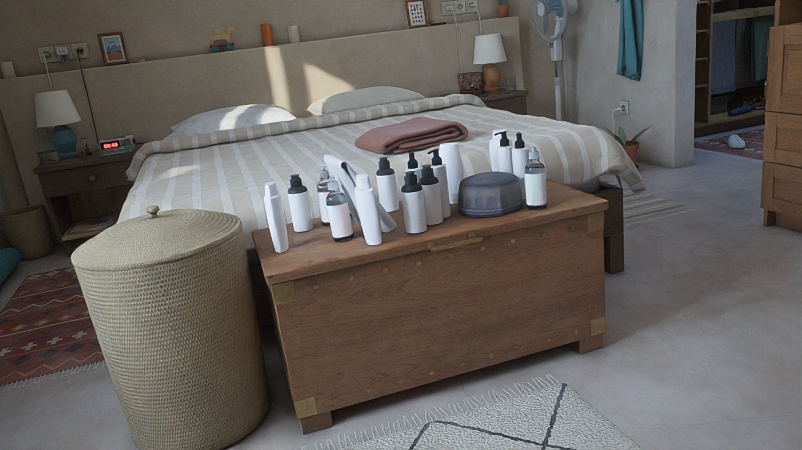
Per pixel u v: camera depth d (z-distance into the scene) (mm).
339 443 1540
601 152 2147
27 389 1996
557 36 3989
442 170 1662
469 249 1598
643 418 1495
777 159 2443
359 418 1631
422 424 1571
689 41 3450
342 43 3852
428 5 4079
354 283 1523
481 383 1721
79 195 3598
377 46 3923
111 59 3519
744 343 1758
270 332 2185
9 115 3400
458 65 4119
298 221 1719
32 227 3351
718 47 4360
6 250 3229
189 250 1407
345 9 3923
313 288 1493
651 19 3557
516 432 1488
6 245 3494
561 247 1684
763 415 1454
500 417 1551
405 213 1590
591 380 1672
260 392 1644
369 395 1614
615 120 4058
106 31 3548
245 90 3745
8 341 2367
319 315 1515
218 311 1483
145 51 3634
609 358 1766
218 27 3723
